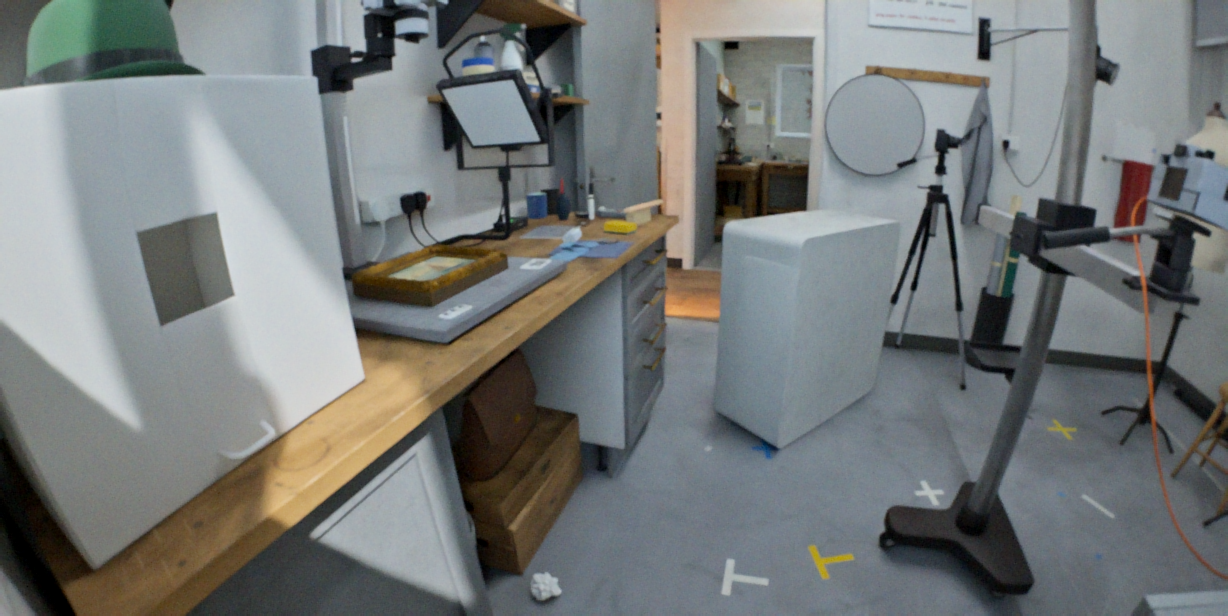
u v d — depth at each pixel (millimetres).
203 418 391
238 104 394
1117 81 1791
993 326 2331
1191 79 1498
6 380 206
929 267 2565
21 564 287
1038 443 1746
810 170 3895
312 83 480
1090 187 2051
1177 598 243
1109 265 630
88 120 253
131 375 317
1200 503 1158
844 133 2444
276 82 433
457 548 753
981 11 1983
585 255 1275
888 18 2177
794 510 1570
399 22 779
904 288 2658
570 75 2176
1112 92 1825
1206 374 1702
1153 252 1983
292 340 502
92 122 257
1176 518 1141
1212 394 1633
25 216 215
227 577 328
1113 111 1858
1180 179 430
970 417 2004
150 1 312
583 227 1669
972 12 1996
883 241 1938
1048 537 1256
